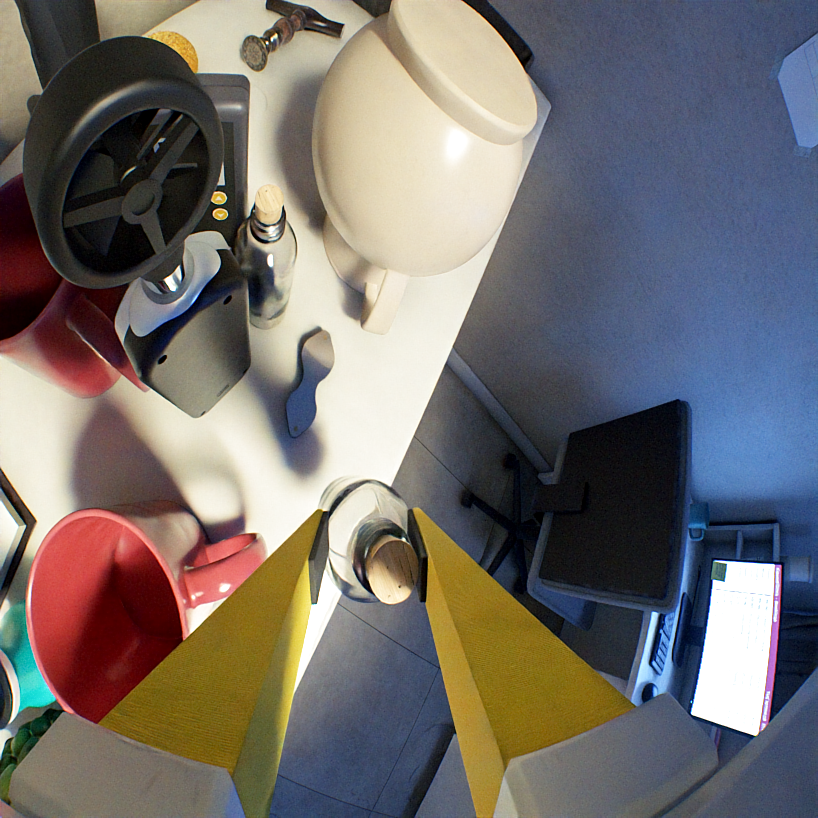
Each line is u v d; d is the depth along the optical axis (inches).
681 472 21.72
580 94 18.52
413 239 6.40
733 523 34.59
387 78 4.73
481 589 2.58
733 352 22.00
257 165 9.45
